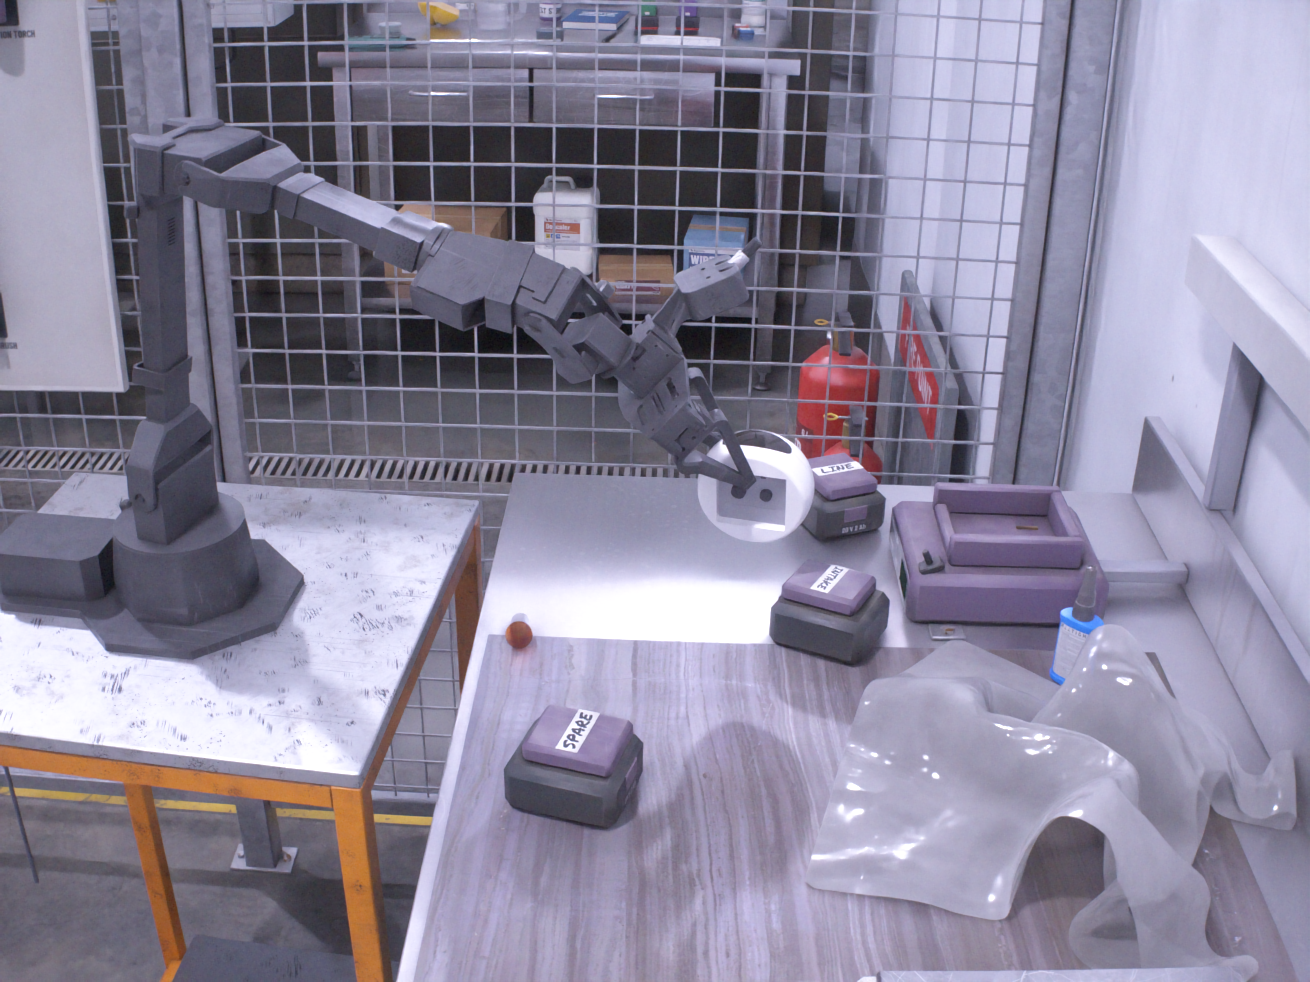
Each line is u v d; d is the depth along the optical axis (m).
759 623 1.297
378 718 1.212
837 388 2.894
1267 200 1.243
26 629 1.308
